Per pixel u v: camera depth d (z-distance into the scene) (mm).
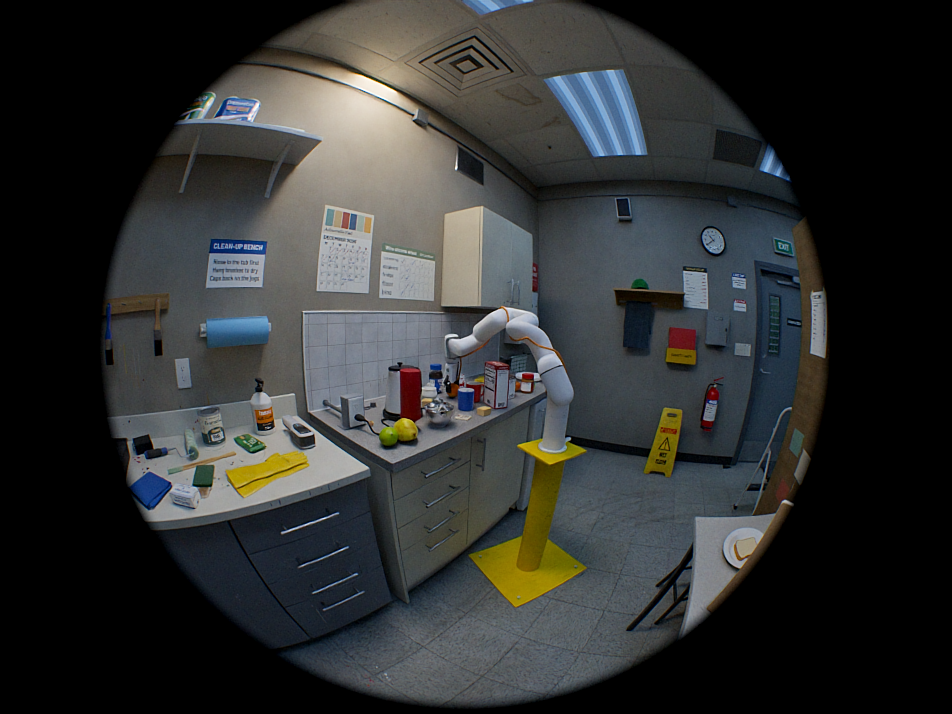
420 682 427
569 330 2941
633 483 2003
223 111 455
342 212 1235
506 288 1932
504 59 1004
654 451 2125
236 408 887
